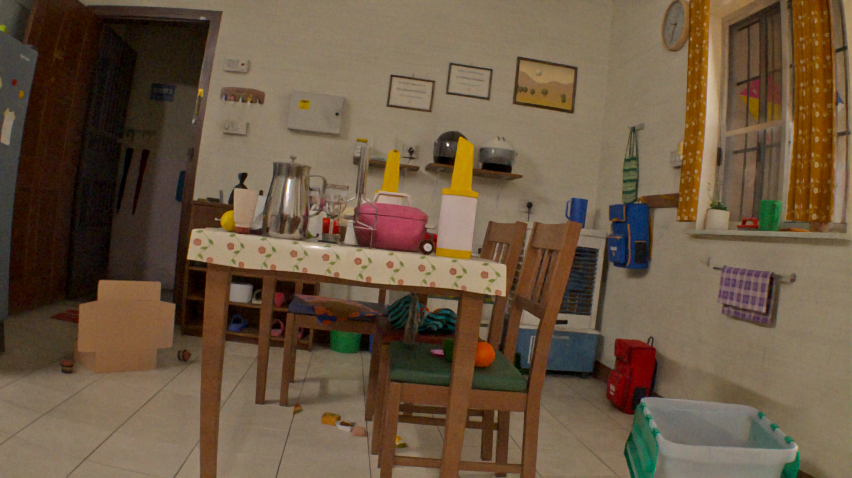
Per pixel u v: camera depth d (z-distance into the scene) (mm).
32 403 1932
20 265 3270
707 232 2747
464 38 4228
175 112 5421
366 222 1629
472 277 1546
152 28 5375
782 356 2161
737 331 2499
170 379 2698
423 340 2196
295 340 2982
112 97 4576
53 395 2094
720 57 2992
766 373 2244
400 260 1524
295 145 4081
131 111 5360
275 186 1545
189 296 3683
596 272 3942
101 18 3928
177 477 1681
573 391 3510
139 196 5381
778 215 2290
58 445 1651
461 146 1661
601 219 4220
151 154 5393
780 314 2218
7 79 2165
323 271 1496
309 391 2898
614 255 3495
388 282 1516
